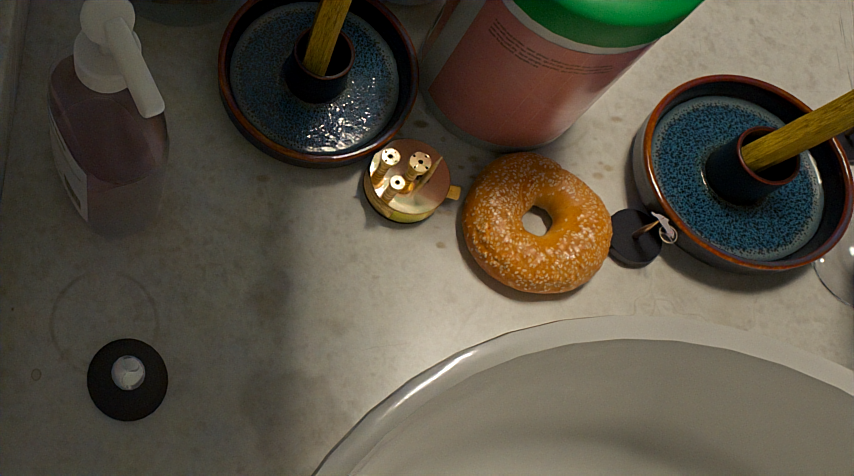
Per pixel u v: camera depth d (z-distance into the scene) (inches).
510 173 24.50
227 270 24.67
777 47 26.92
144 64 17.80
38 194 25.32
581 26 20.02
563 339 18.53
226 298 24.43
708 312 24.40
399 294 24.49
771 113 25.75
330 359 23.93
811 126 22.78
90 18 18.03
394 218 24.91
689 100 25.80
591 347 18.84
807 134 22.85
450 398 19.37
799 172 25.21
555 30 20.47
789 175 23.84
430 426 20.66
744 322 24.32
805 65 26.74
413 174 24.38
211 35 26.91
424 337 24.13
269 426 23.38
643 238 24.74
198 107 26.18
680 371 19.66
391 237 24.99
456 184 25.49
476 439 21.78
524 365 19.13
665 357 19.24
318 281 24.59
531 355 18.60
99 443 23.22
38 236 24.94
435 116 25.97
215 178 25.50
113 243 24.89
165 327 24.17
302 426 23.39
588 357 19.36
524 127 24.23
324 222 25.12
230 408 23.52
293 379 23.76
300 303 24.40
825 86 26.53
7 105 24.62
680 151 25.29
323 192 25.39
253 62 26.18
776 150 23.54
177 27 26.99
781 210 24.82
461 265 24.76
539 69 21.86
